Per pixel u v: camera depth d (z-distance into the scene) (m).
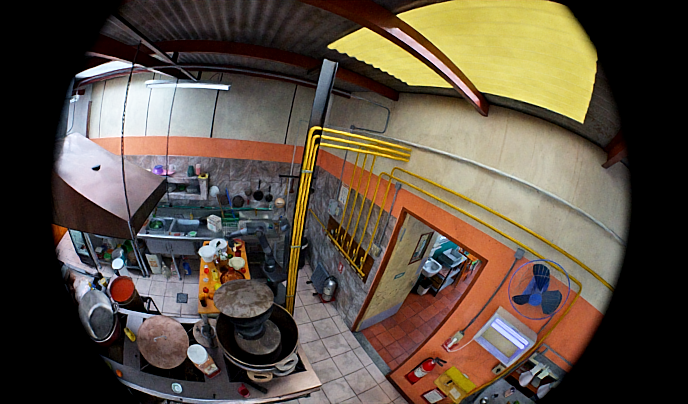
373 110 2.184
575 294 0.360
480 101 0.943
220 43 0.928
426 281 3.491
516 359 0.510
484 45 0.448
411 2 0.390
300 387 0.929
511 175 0.906
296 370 1.211
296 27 0.778
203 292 1.472
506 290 0.853
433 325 2.589
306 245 3.478
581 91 0.209
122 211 0.579
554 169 0.642
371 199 2.188
